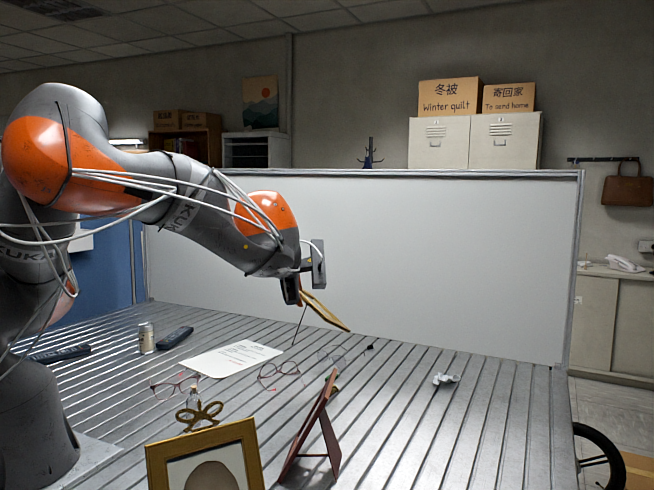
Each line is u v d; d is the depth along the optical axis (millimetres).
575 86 3328
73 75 5588
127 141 5207
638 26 3131
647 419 2650
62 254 838
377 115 3992
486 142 3209
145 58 5062
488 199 1594
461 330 1687
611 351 3076
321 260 1020
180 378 1433
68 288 932
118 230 2298
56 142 631
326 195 1854
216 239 830
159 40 4536
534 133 3073
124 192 697
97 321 1983
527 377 1481
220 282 2135
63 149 633
